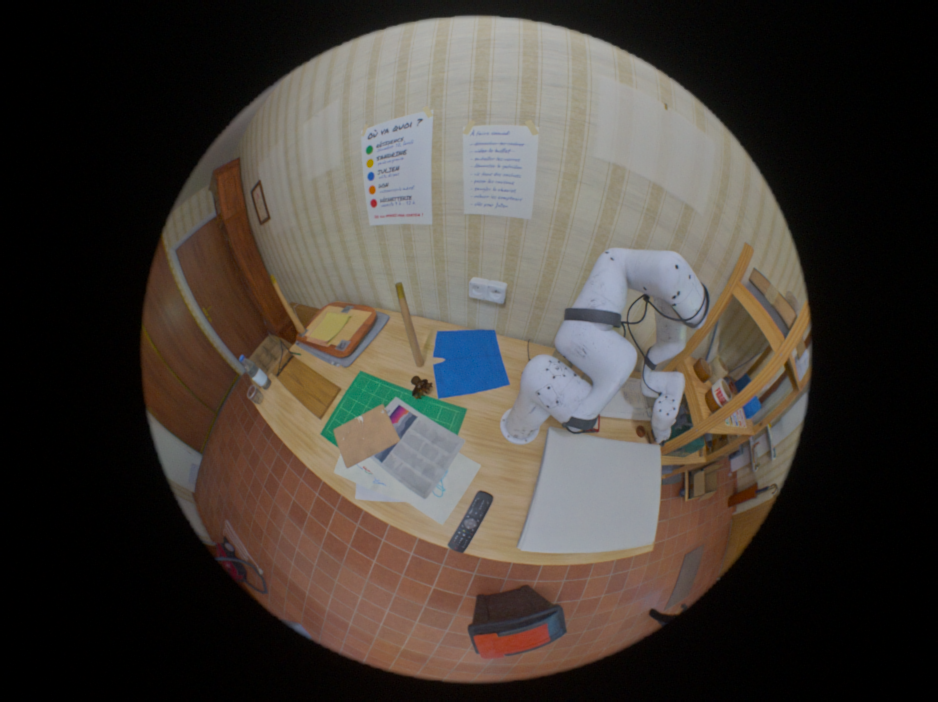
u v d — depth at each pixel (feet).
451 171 1.380
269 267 3.303
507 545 1.093
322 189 1.604
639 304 1.759
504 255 1.959
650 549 0.704
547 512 1.224
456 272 2.292
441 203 1.672
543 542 1.031
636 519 0.990
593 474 1.419
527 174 1.248
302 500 2.464
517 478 1.532
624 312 1.917
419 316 3.071
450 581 1.898
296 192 1.598
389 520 1.181
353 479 1.381
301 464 3.083
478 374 2.296
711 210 0.552
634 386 2.182
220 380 3.166
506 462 1.639
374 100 0.643
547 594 1.537
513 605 1.171
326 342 2.210
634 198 1.018
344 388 2.056
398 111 0.825
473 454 1.687
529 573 2.010
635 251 0.816
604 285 0.854
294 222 2.084
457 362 2.401
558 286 2.022
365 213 1.890
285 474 2.742
